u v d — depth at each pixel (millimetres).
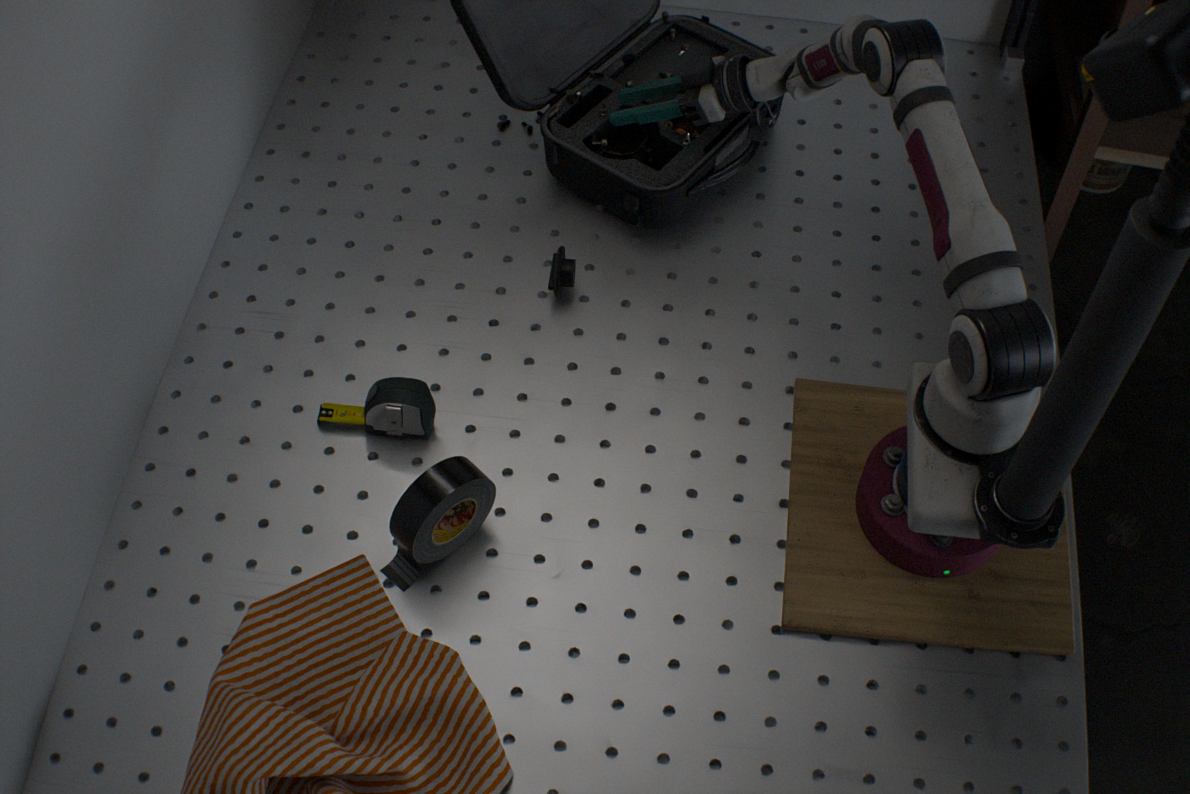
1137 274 851
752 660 1279
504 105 1740
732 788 1201
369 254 1583
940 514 1153
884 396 1451
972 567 1311
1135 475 2294
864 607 1299
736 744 1227
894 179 1668
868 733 1245
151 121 1349
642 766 1214
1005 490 1120
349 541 1352
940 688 1260
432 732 1230
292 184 1653
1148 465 2306
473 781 1187
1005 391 1109
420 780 1191
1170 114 2292
